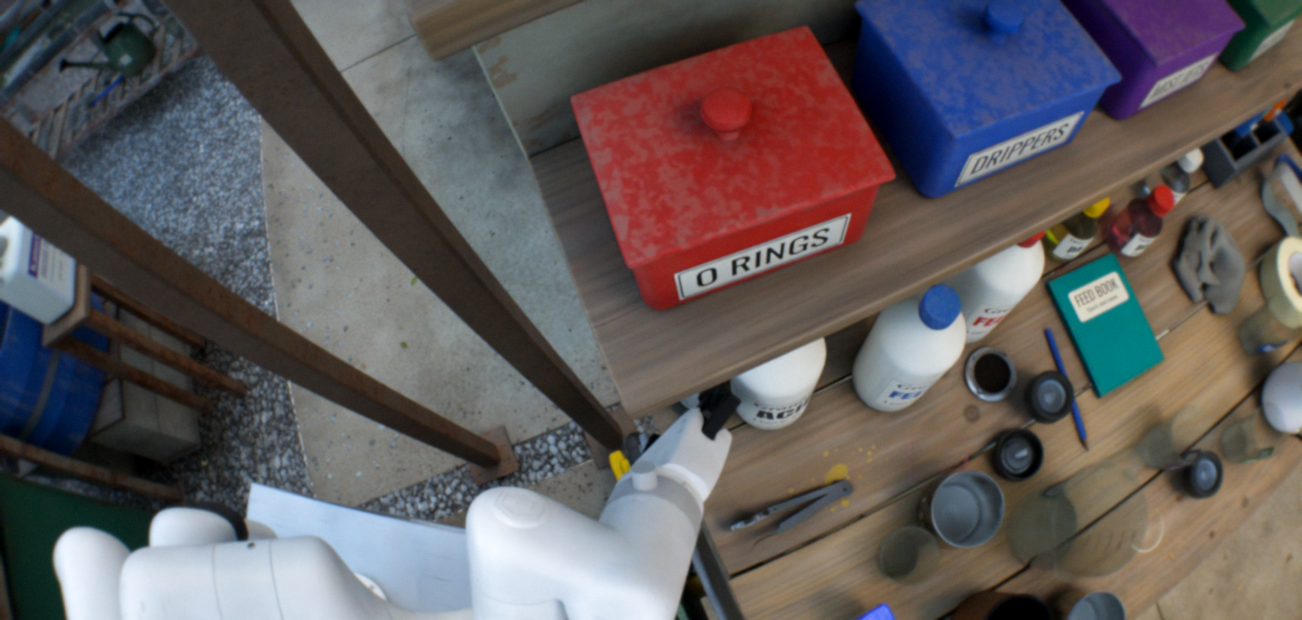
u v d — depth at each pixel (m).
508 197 1.901
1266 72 0.418
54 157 2.021
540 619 0.435
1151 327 0.756
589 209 0.410
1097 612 0.626
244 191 2.021
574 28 0.348
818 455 0.744
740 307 0.380
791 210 0.316
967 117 0.327
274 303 1.853
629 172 0.329
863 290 0.378
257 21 0.325
